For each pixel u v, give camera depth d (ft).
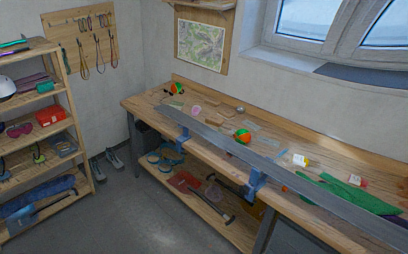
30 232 7.034
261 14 5.784
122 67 8.385
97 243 6.682
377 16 4.541
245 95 6.106
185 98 6.908
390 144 4.351
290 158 4.788
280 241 4.442
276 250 4.607
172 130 5.717
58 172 8.468
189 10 6.382
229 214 6.482
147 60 8.669
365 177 4.353
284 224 4.221
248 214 6.450
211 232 6.784
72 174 8.479
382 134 4.352
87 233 6.938
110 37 7.501
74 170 8.623
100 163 9.222
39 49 5.393
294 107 5.263
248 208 6.572
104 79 8.129
